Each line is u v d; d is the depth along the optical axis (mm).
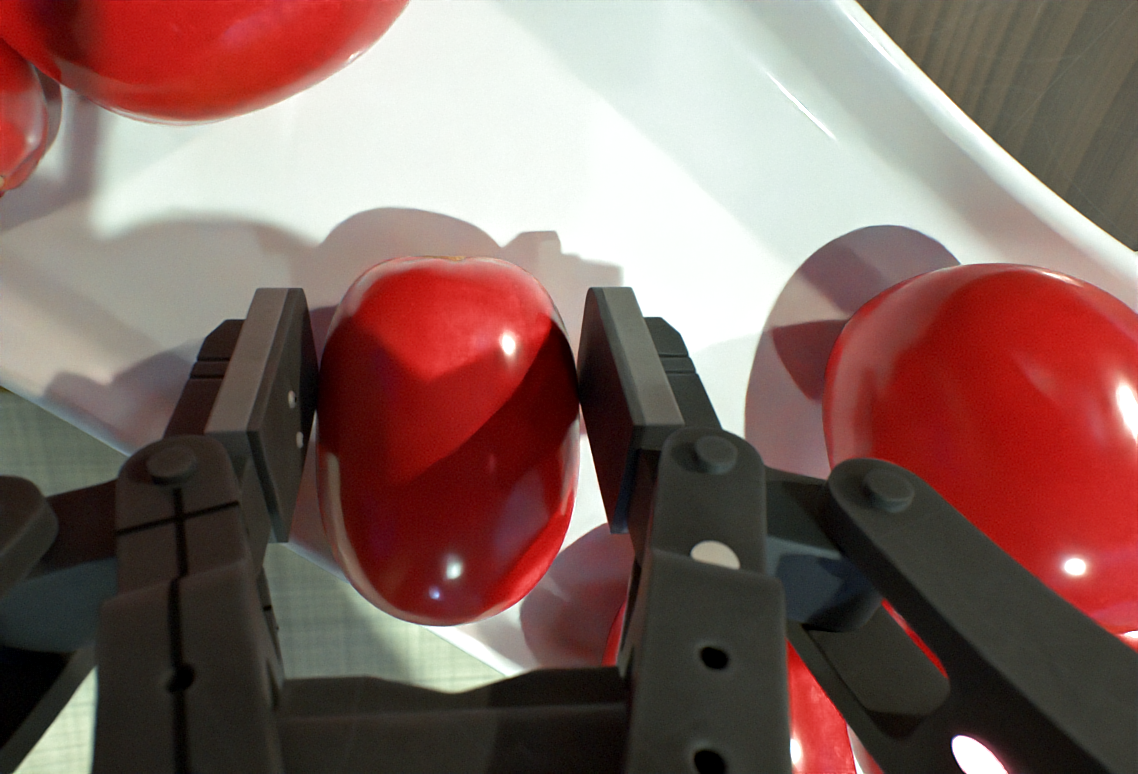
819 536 83
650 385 96
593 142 139
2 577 72
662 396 95
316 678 64
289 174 134
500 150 137
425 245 141
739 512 78
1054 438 111
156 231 135
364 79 131
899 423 122
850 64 128
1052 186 169
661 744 54
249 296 140
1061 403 112
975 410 115
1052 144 167
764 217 146
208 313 140
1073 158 168
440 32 130
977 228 147
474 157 137
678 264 147
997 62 160
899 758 79
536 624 168
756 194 145
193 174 133
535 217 141
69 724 183
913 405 121
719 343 153
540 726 61
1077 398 112
